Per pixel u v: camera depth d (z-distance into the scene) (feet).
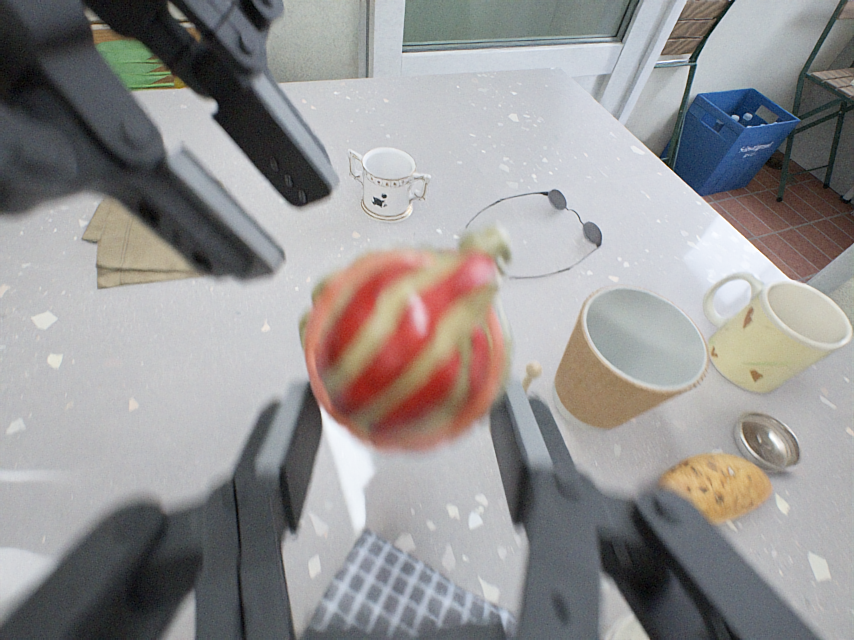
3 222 1.549
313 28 3.817
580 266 1.804
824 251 6.406
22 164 0.263
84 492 1.089
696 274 1.869
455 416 0.304
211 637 0.202
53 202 0.316
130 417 1.211
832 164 7.268
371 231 1.764
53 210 1.612
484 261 0.324
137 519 0.272
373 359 0.272
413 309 0.275
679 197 2.193
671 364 1.251
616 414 1.214
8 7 0.253
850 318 2.891
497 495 1.216
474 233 0.345
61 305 1.386
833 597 1.174
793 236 6.526
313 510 1.133
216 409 1.255
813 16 6.119
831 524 1.293
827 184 7.399
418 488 1.200
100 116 0.297
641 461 1.332
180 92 2.163
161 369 1.305
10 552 0.999
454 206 1.924
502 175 2.107
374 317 0.278
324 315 0.326
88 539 0.263
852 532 1.287
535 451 0.339
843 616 1.150
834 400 1.567
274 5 0.421
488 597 1.070
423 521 1.152
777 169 7.636
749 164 6.638
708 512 1.146
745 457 1.386
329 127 2.153
